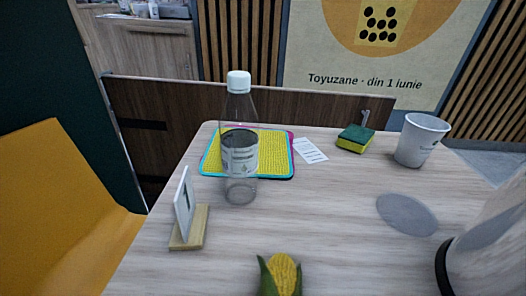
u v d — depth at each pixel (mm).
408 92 1777
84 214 586
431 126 520
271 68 1697
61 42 565
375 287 295
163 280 288
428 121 522
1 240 427
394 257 333
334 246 343
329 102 735
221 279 293
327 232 363
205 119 802
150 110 797
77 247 566
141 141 877
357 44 1595
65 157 537
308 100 736
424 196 446
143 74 1728
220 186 438
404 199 436
